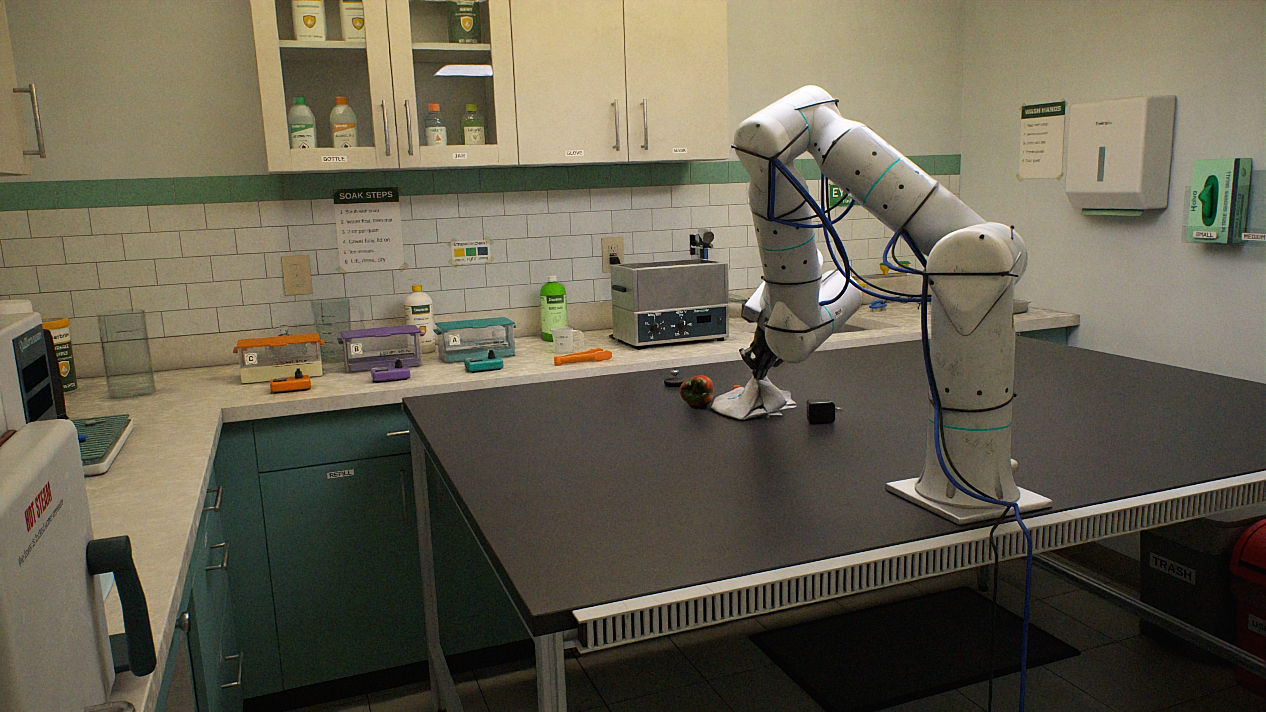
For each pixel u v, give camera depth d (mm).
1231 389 2105
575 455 1777
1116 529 1416
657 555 1291
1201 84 2677
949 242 1343
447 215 2967
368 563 2464
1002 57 3386
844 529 1361
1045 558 2825
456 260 3000
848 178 1493
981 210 3566
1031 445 1737
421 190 2925
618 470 1676
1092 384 2200
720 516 1431
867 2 3384
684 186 3243
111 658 880
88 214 2610
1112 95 2962
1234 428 1800
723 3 2846
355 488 2417
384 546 2471
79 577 793
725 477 1616
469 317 3038
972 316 1348
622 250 3196
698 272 2819
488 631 2621
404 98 2560
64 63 2533
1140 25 2843
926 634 2803
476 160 2659
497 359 2569
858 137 1483
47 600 693
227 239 2749
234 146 2718
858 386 2265
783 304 1678
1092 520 1395
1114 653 2668
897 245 3606
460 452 1825
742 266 3379
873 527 1365
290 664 2435
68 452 801
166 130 2648
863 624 2879
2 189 2526
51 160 2561
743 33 3231
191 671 1684
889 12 3424
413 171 2906
